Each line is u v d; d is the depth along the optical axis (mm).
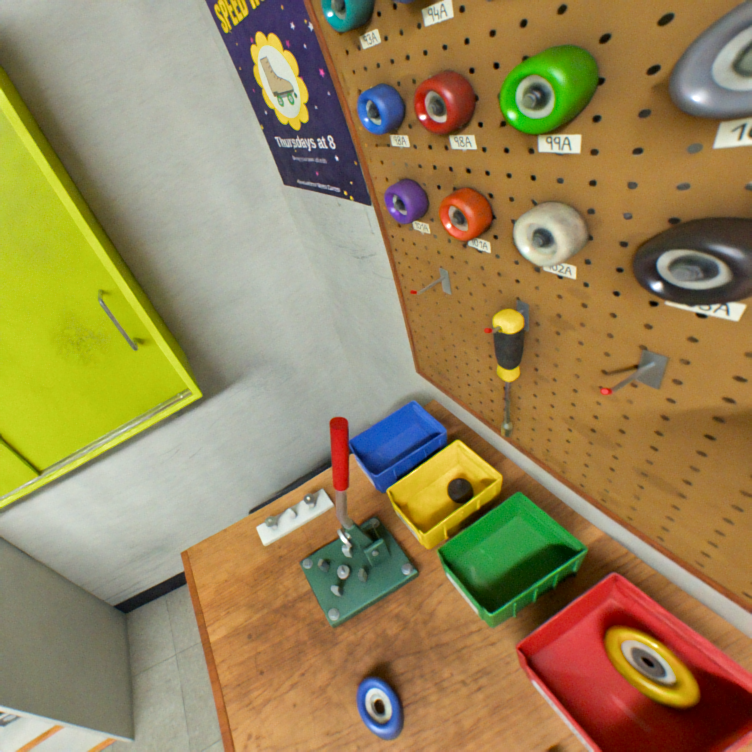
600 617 432
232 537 767
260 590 651
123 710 1226
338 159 658
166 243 993
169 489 1339
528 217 309
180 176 936
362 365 1193
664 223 242
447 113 327
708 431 288
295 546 694
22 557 1254
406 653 486
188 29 804
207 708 1184
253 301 1131
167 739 1160
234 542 755
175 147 905
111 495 1279
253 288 1114
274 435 1371
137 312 833
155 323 892
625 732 373
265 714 496
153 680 1321
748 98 172
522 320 395
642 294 277
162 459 1273
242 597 653
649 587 438
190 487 1363
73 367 871
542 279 363
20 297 776
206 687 1236
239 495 1453
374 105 427
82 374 884
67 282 793
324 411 1394
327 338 1262
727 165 205
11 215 709
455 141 375
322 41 466
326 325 1240
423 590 539
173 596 1580
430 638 487
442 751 408
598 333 330
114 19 756
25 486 938
